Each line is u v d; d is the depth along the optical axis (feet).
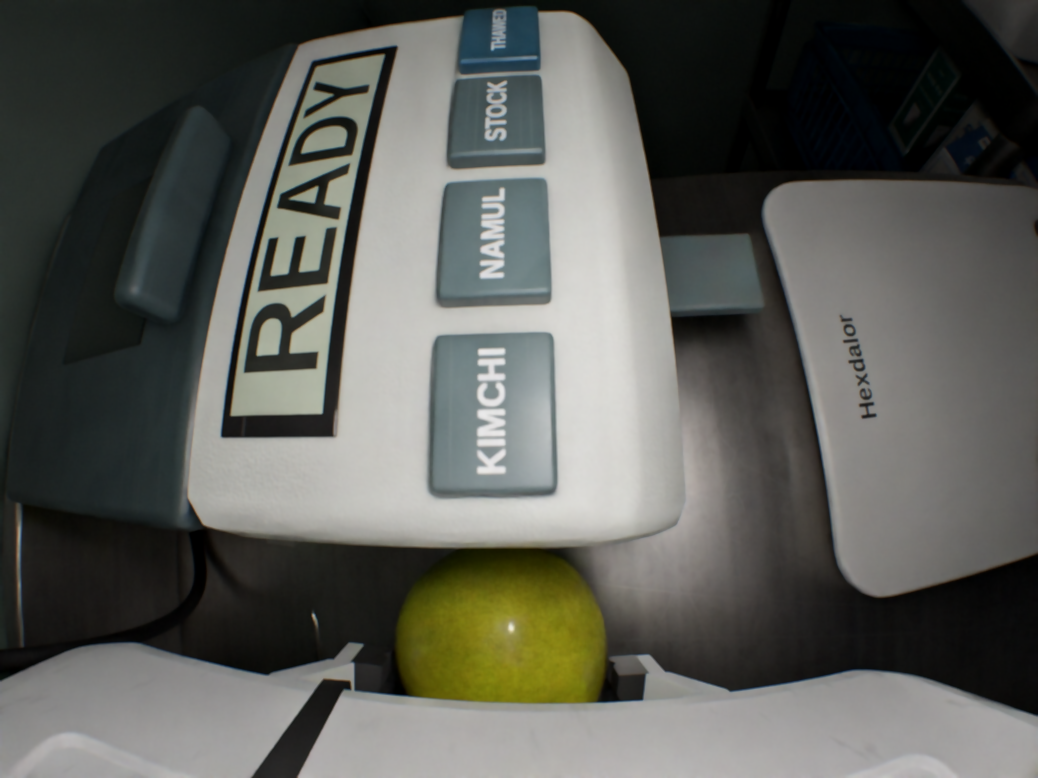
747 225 0.567
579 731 0.227
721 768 0.183
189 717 0.180
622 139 0.293
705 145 2.606
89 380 0.265
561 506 0.214
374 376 0.231
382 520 0.218
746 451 0.510
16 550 0.364
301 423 0.224
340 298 0.239
